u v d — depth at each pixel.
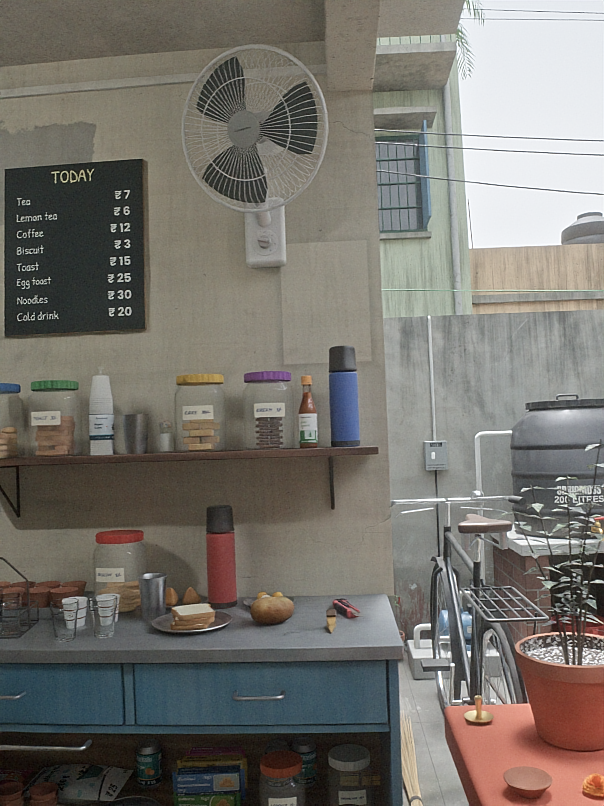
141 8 1.769
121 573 1.746
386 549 1.888
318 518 1.902
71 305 1.951
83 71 1.996
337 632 1.521
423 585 4.038
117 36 1.892
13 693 1.463
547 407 3.543
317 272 1.932
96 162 1.965
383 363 1.911
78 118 1.991
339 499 1.901
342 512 1.899
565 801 1.056
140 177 1.956
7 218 1.973
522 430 3.571
